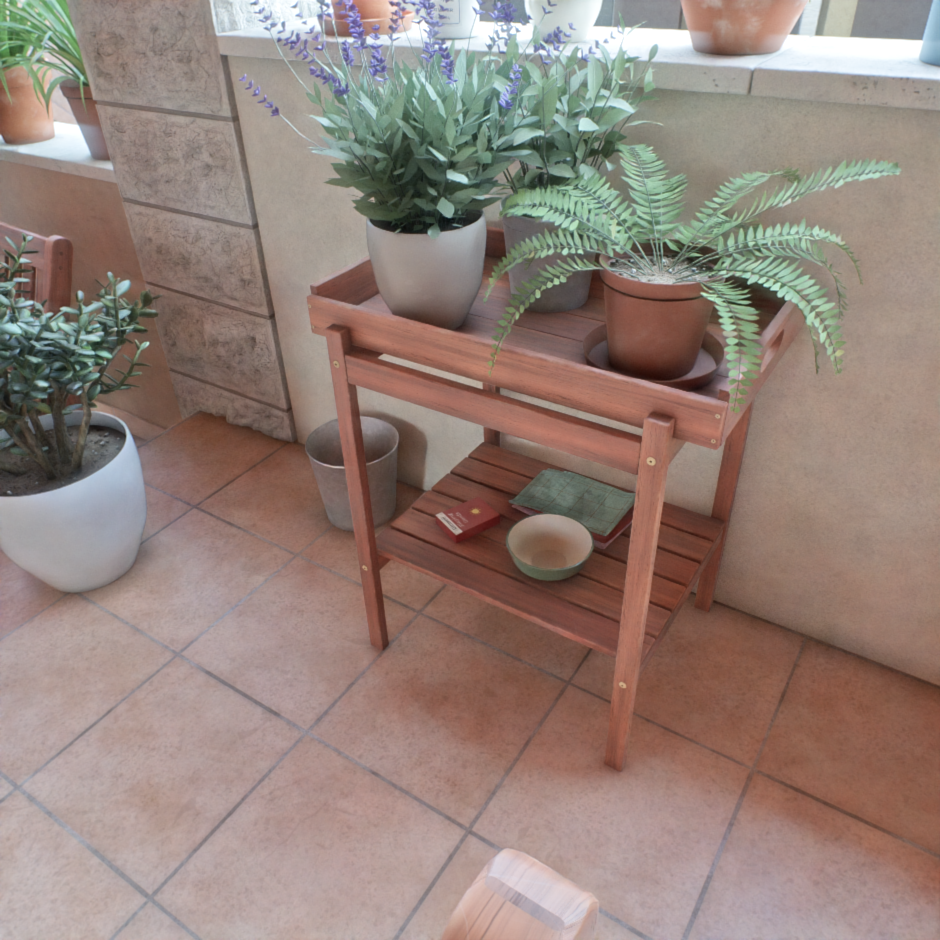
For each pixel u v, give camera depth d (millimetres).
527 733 1300
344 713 1344
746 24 1053
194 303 1970
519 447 1615
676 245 998
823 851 1123
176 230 1853
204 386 2131
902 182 1011
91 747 1305
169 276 1956
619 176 1213
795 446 1276
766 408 1271
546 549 1315
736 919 1053
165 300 2030
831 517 1304
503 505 1426
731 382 817
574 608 1213
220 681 1409
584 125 941
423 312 1075
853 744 1263
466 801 1205
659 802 1193
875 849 1123
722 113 1088
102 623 1534
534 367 958
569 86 994
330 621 1519
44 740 1319
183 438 2068
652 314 917
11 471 1500
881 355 1132
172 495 1866
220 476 1923
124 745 1306
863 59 1039
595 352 1046
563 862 1123
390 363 1078
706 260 945
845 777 1216
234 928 1064
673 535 1344
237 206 1701
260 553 1687
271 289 1795
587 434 937
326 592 1584
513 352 964
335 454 1792
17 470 1504
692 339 948
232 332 1930
